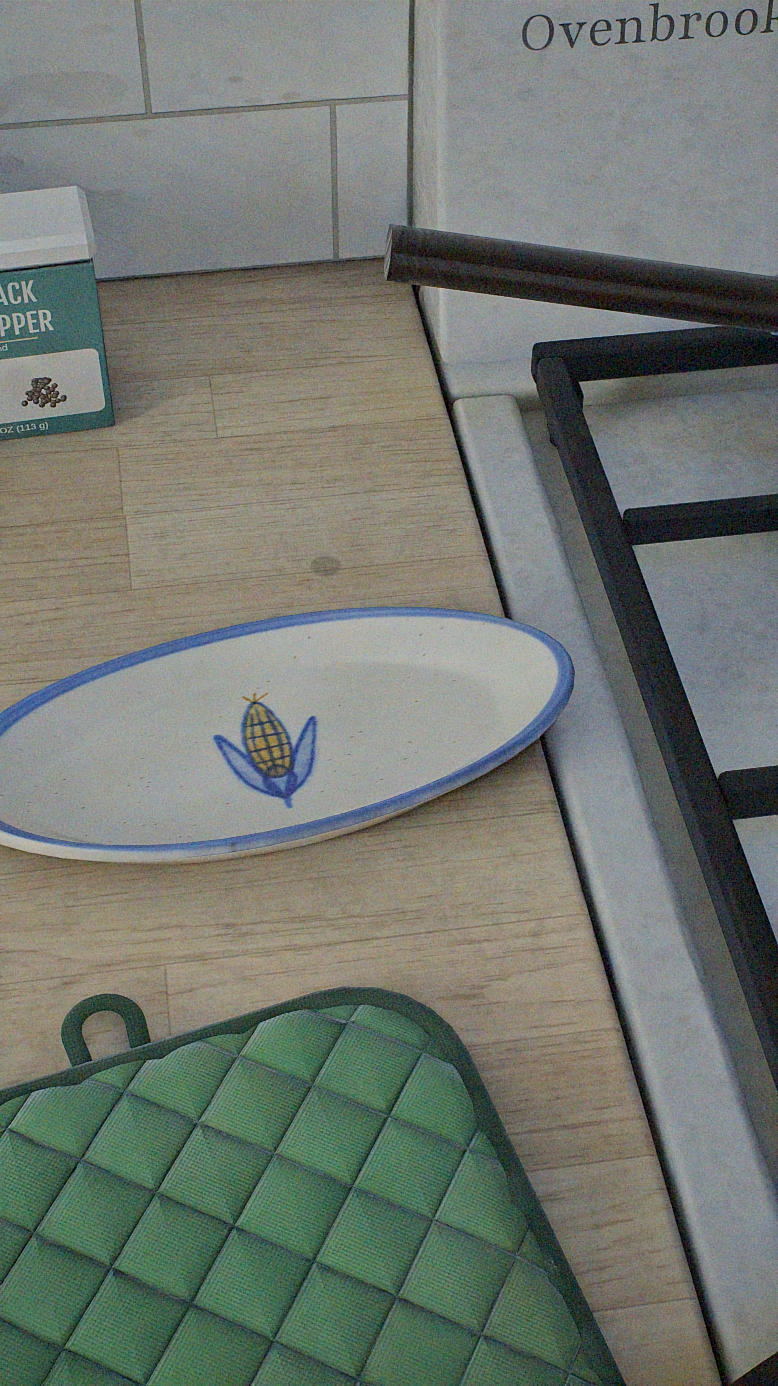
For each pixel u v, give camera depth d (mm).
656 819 609
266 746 604
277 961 553
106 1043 533
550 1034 535
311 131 768
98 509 699
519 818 592
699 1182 503
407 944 557
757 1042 548
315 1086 510
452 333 757
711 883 547
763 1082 539
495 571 685
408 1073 513
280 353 769
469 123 707
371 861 580
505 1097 520
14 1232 479
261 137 767
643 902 570
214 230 795
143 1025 529
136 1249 476
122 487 708
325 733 608
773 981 513
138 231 790
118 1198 486
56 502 702
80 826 580
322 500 702
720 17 696
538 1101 519
